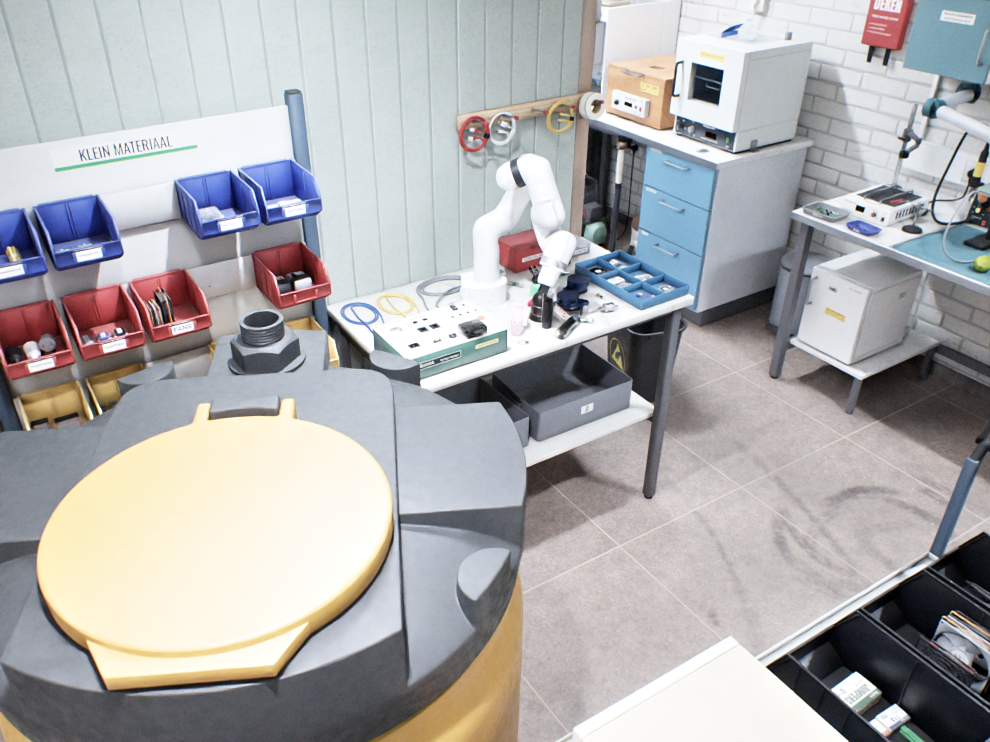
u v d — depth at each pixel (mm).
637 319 2589
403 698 1180
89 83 2028
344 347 2705
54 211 2010
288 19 2203
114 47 2019
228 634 1042
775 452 3389
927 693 1614
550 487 3219
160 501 1255
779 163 3983
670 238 4158
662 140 4047
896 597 1884
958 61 3165
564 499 3160
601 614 2690
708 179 3832
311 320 2516
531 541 2973
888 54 3582
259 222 2097
